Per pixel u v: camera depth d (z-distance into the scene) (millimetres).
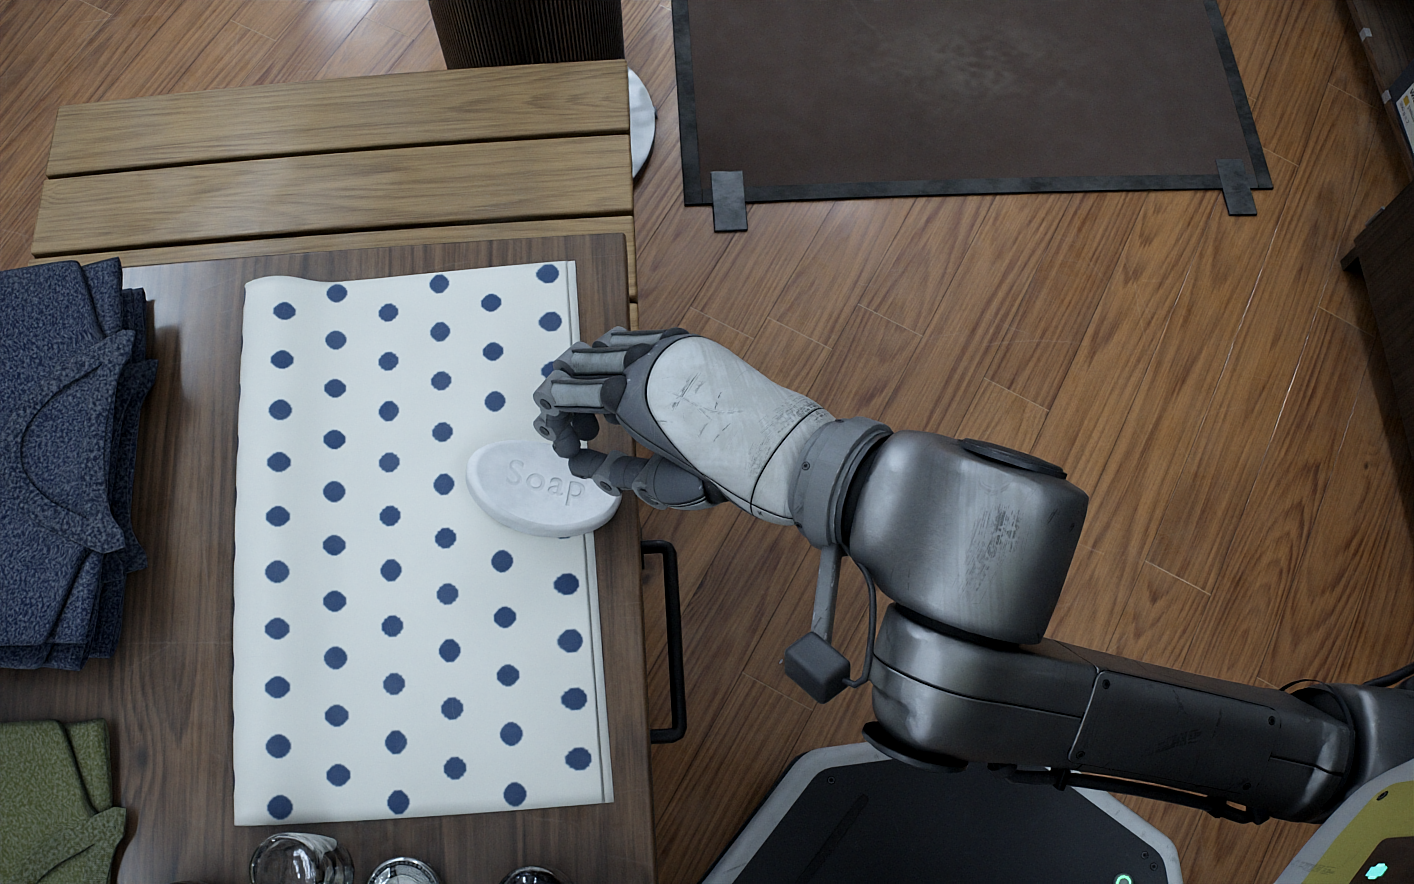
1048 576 496
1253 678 1502
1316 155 1783
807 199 1729
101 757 672
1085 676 521
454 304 786
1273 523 1575
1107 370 1649
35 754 667
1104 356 1656
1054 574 499
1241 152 1775
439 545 730
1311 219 1742
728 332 1659
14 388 708
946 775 1210
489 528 734
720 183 1735
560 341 778
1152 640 1519
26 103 1786
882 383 1637
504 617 716
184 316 783
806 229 1716
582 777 684
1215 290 1696
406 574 723
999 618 492
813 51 1820
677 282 1684
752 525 1566
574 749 690
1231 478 1597
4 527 677
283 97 1257
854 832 1190
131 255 1189
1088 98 1801
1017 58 1824
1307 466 1604
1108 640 1519
